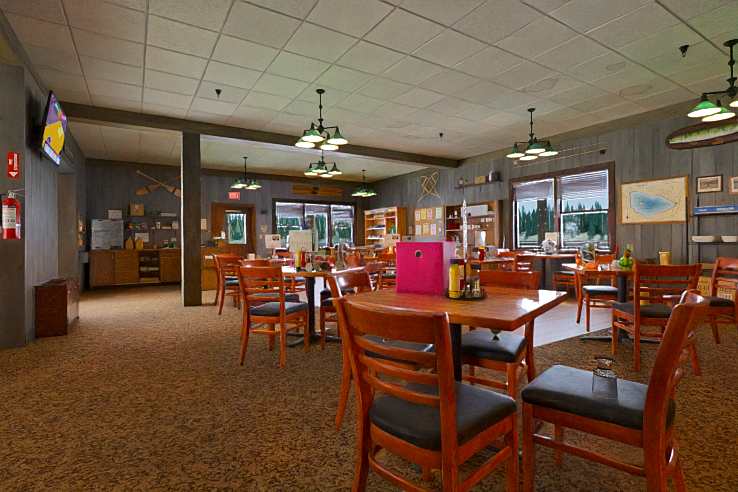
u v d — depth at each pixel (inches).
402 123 253.66
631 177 242.15
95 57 159.44
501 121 251.57
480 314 56.67
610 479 63.43
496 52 158.70
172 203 382.50
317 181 468.95
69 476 65.80
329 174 289.75
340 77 181.45
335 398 97.28
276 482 63.57
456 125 259.34
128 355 136.50
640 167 237.83
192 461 69.93
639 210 238.09
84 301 265.61
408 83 189.17
